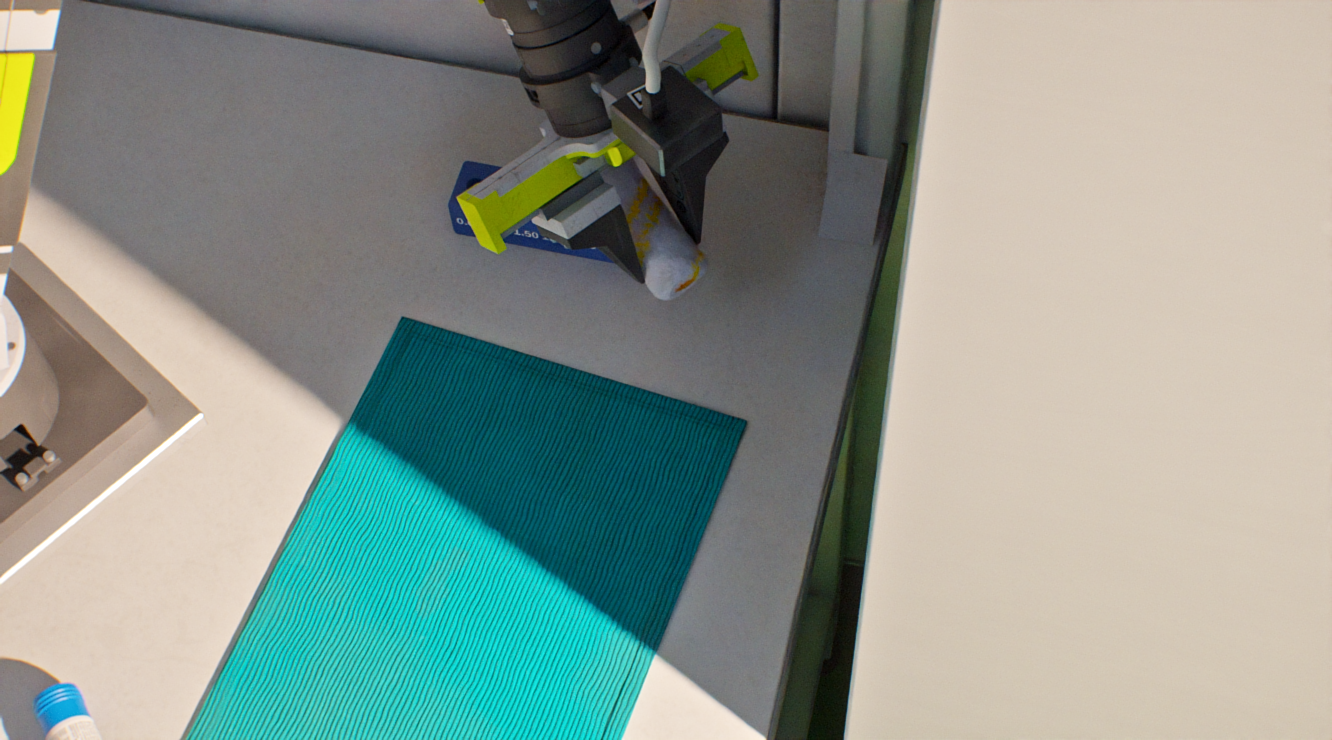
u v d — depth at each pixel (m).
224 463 1.112
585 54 1.005
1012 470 0.655
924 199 0.533
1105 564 0.698
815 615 1.684
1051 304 0.563
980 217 0.534
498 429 1.113
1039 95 0.483
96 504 1.088
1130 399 0.597
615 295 1.159
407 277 1.171
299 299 1.166
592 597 1.058
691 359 1.134
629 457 1.101
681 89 0.984
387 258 1.179
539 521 1.083
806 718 1.638
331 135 1.228
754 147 1.210
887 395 0.634
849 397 1.119
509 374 1.131
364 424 1.118
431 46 1.258
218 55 1.265
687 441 1.104
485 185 1.029
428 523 1.085
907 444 0.658
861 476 1.634
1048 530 0.686
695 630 1.049
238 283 1.174
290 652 1.049
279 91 1.247
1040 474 0.653
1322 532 0.639
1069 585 0.721
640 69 1.004
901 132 1.180
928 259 0.558
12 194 0.926
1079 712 0.824
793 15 1.143
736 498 1.088
